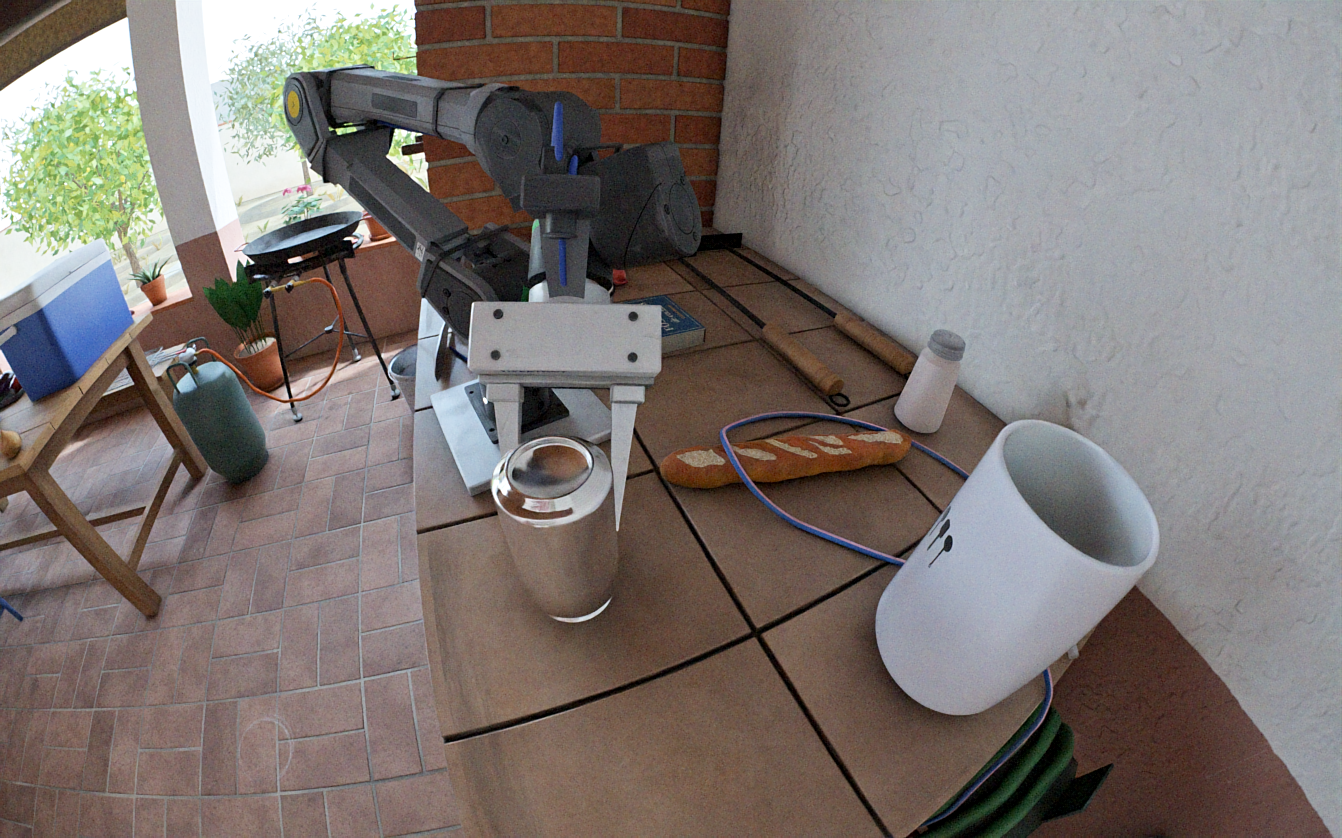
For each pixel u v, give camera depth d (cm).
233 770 61.7
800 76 64.3
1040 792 22.4
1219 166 18.3
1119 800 28.8
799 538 34.5
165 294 160.8
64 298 60.9
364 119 30.1
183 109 113.7
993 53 35.0
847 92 57.0
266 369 181.8
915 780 19.3
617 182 24.8
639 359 27.7
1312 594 12.9
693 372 52.7
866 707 23.5
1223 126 16.5
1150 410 30.5
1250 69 11.8
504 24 60.7
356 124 32.5
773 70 69.4
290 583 110.5
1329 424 12.6
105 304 80.9
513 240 36.9
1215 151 18.1
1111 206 29.9
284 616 101.3
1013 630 16.5
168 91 104.0
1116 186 28.7
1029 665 16.9
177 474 135.5
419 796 72.6
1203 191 20.6
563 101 25.2
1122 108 25.0
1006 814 22.6
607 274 29.5
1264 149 13.7
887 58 48.3
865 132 56.8
